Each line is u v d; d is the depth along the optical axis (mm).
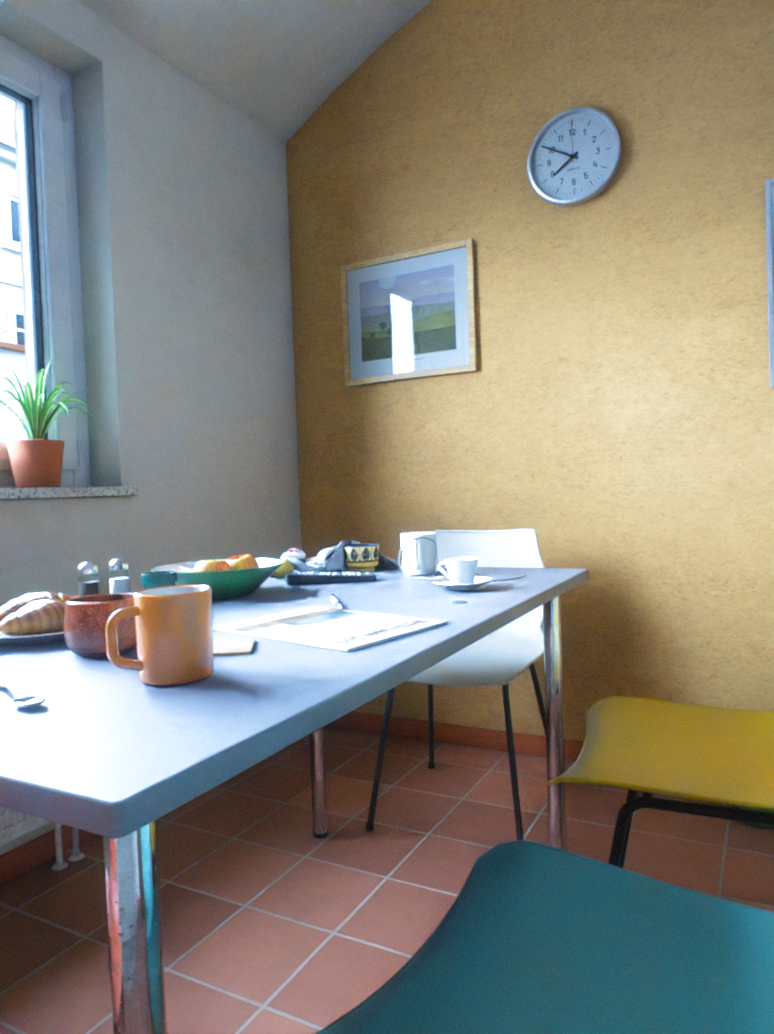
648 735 1349
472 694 2580
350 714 2819
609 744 1317
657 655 2273
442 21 2519
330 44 2536
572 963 716
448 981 695
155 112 2246
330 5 2390
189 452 2355
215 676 775
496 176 2452
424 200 2583
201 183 2426
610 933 753
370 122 2672
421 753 2531
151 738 580
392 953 1437
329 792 2227
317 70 2616
